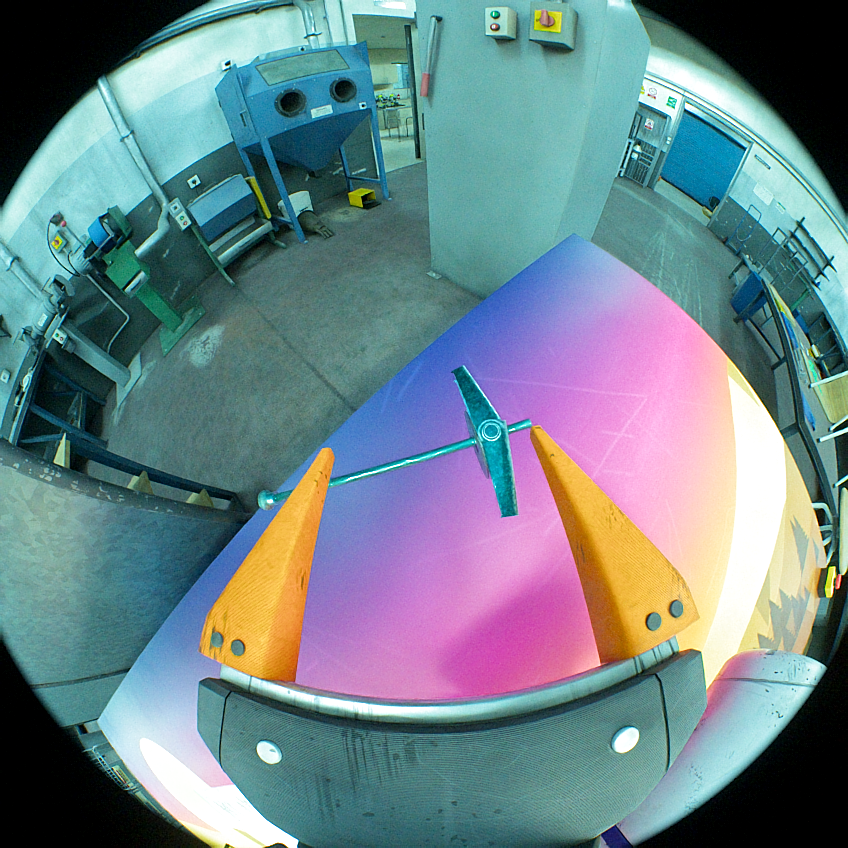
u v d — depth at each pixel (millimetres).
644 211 1981
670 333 298
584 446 245
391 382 282
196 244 1355
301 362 1178
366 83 779
